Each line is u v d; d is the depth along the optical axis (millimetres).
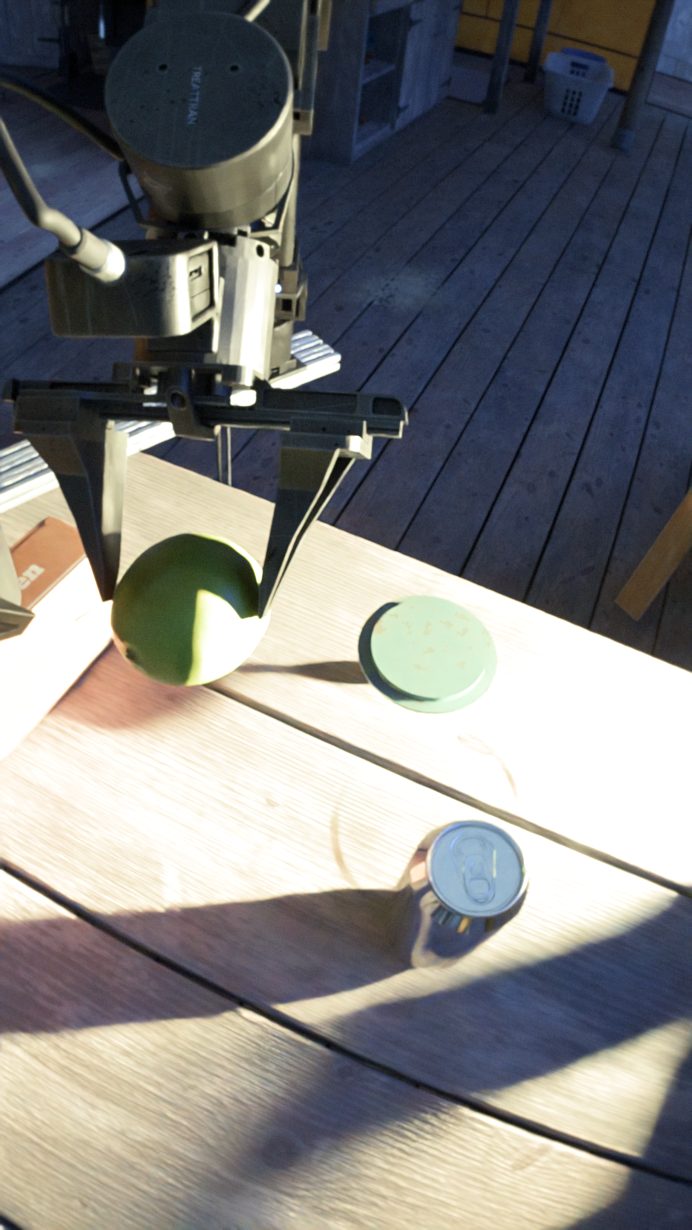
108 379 1998
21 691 512
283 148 246
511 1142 403
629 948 481
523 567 1692
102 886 486
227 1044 432
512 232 2719
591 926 490
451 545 1715
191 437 319
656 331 2376
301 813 529
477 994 460
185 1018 440
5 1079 404
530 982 465
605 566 1716
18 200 168
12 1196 361
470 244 2619
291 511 305
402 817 532
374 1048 436
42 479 680
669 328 2448
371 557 676
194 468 1805
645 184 3240
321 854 512
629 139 3445
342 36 2561
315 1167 390
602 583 1716
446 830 398
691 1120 409
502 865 391
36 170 2849
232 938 473
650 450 1985
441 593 658
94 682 579
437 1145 401
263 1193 378
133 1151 387
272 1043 435
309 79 285
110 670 587
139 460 730
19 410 304
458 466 1875
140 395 305
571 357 2220
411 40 2854
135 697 575
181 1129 398
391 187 2884
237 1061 426
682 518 1457
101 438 327
